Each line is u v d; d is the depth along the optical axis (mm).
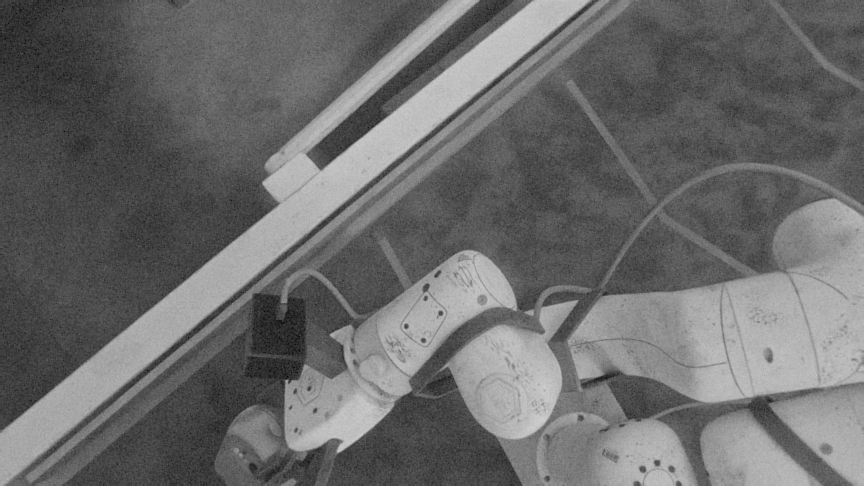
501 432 461
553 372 470
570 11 971
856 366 379
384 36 2112
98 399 821
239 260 870
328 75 2075
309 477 533
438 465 841
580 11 1129
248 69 2086
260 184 1973
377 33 2116
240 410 865
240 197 1962
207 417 863
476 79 941
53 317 1866
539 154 962
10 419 1786
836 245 410
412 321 491
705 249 916
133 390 835
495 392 453
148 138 2023
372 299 905
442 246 925
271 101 2052
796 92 984
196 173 1987
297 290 910
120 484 840
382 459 844
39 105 2064
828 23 1018
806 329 383
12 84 2088
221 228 1935
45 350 1840
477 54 952
